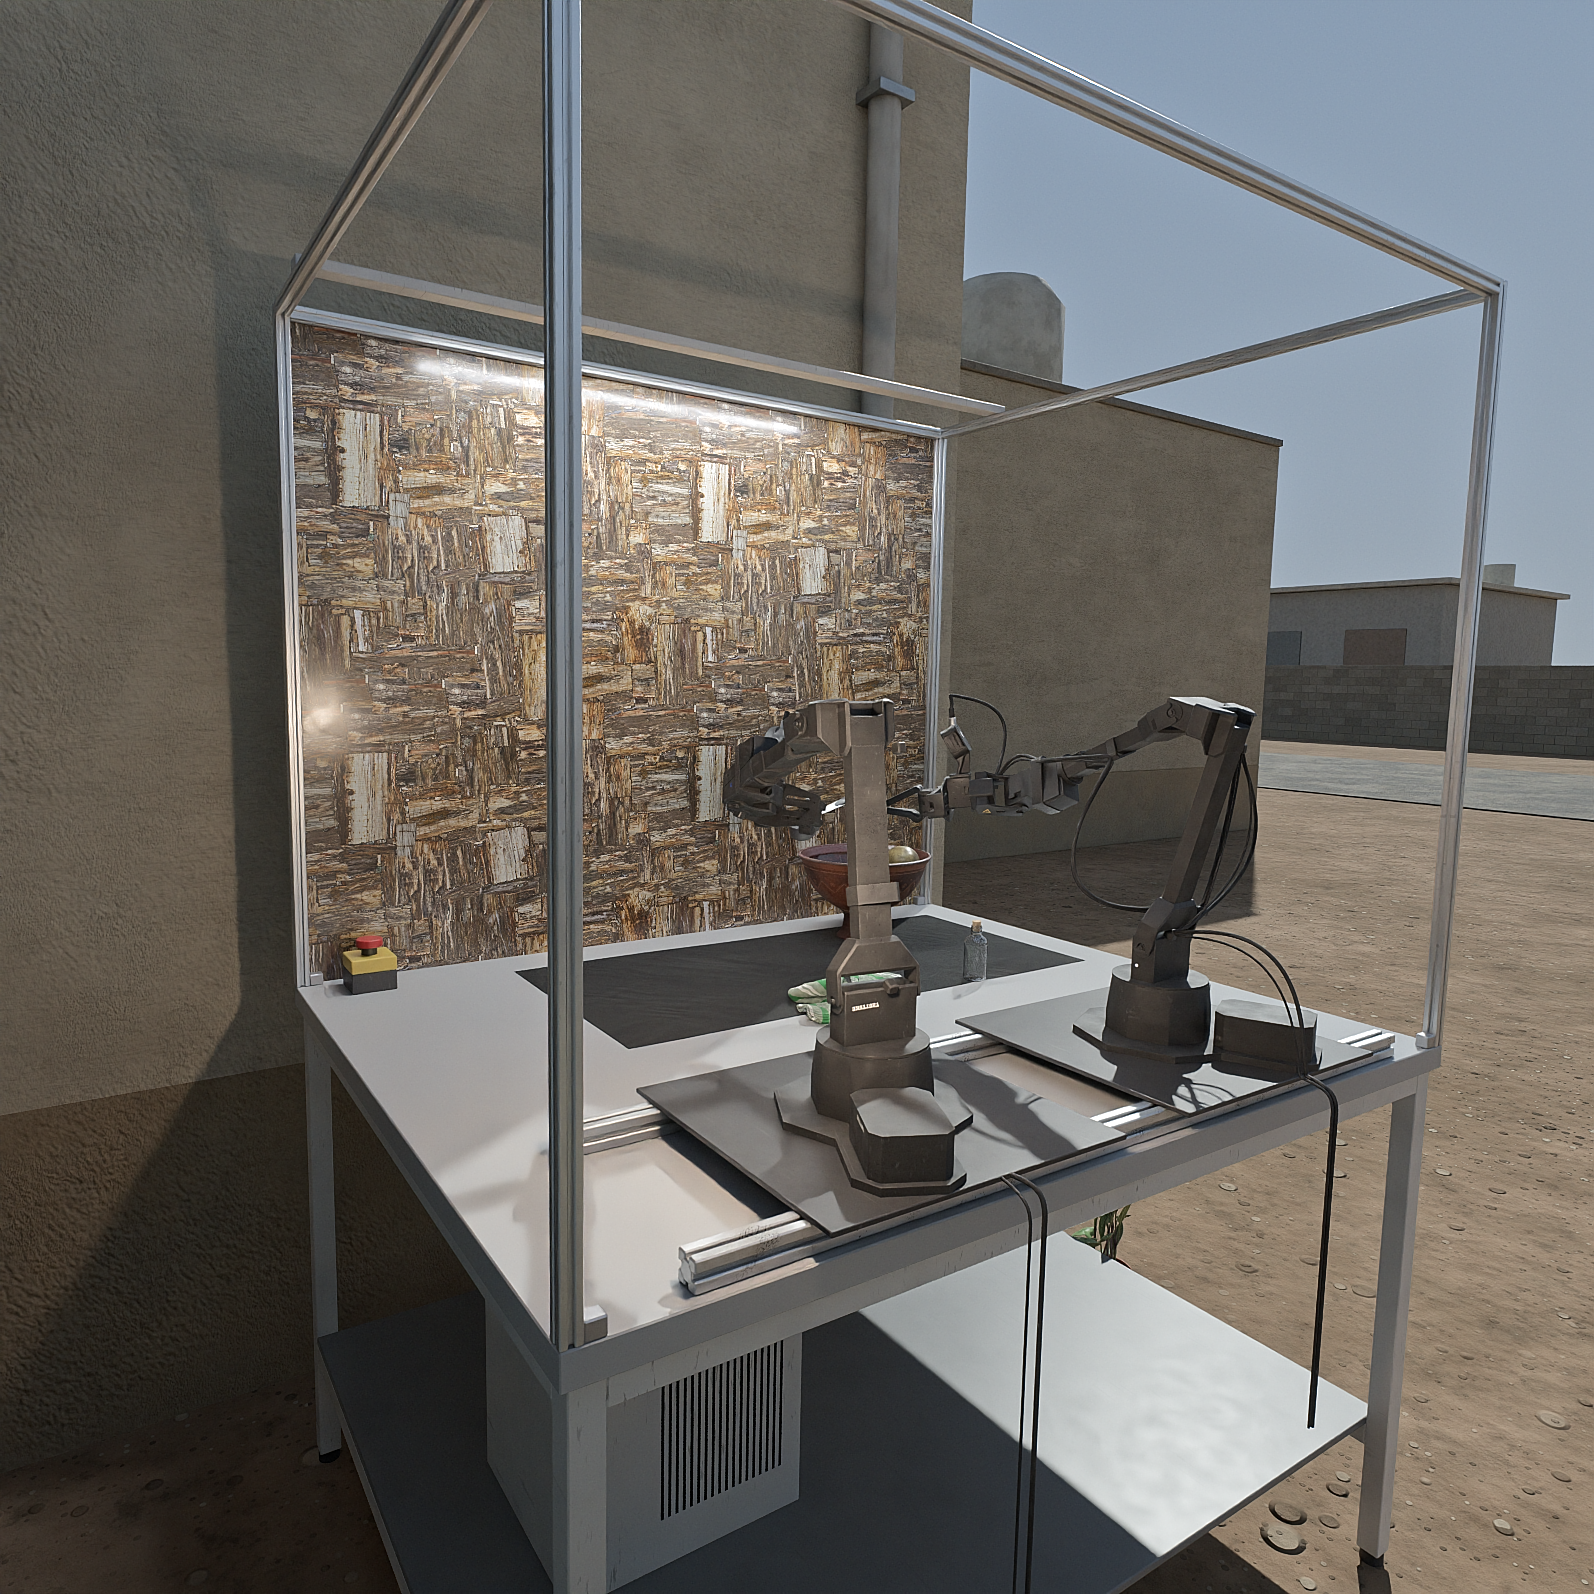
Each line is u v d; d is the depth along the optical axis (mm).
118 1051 1788
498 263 2016
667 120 2181
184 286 1734
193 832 1819
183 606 1778
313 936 1732
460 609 1810
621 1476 1271
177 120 1707
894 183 2420
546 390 737
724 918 2163
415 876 1813
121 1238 1817
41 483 1653
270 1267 1960
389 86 1879
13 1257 1732
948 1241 1018
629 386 1938
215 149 1740
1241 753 1382
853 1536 1369
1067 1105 1292
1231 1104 1279
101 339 1679
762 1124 1132
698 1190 1061
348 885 1754
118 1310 1825
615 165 2127
